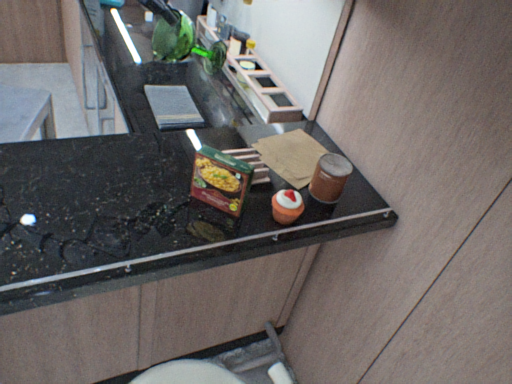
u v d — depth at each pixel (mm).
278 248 1001
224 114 1485
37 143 1071
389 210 1117
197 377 987
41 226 890
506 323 911
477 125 907
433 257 1063
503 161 867
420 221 1084
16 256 827
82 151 1082
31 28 3023
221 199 1009
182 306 1406
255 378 1786
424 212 1068
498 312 924
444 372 1083
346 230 1074
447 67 952
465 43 905
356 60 1211
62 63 3264
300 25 1411
